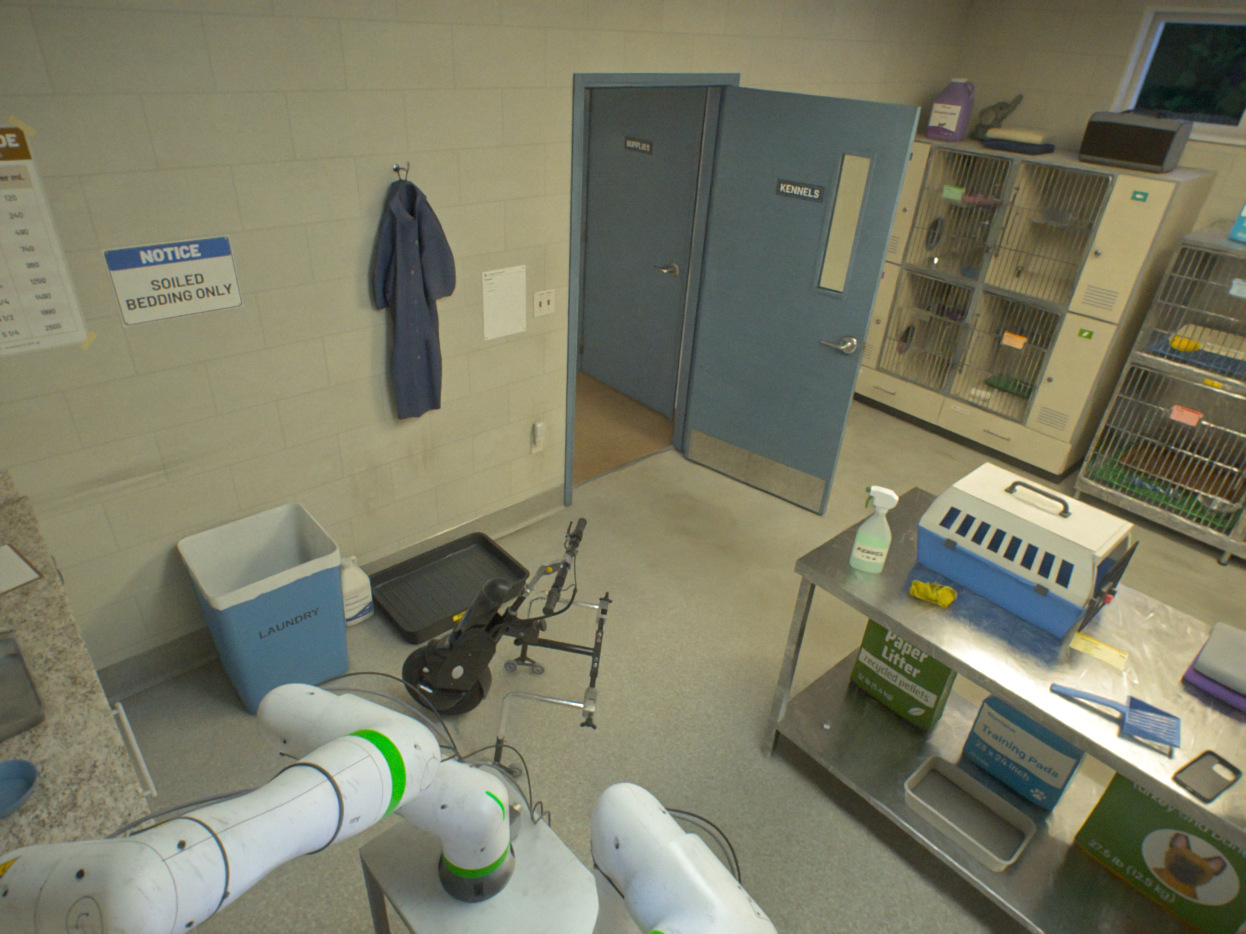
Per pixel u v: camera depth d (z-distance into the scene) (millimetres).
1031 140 4126
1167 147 3720
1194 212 4024
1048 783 2347
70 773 1535
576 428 4858
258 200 2451
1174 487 4177
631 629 3293
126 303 2324
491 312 3237
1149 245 3786
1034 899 2144
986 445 4811
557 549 3756
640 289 4861
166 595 2805
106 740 1606
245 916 2188
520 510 3865
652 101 4310
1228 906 2001
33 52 1953
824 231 3516
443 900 1495
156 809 2460
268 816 835
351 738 1024
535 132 3017
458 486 3527
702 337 4173
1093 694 1847
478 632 2564
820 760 2531
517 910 1486
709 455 4453
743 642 3259
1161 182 3673
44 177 2072
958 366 4742
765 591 3559
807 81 3952
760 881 2355
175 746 2668
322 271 2686
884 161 3240
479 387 3366
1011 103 4465
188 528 2754
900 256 4784
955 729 2655
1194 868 2037
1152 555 3970
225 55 2229
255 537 2893
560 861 1576
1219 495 4055
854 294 3541
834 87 4116
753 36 3572
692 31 3323
